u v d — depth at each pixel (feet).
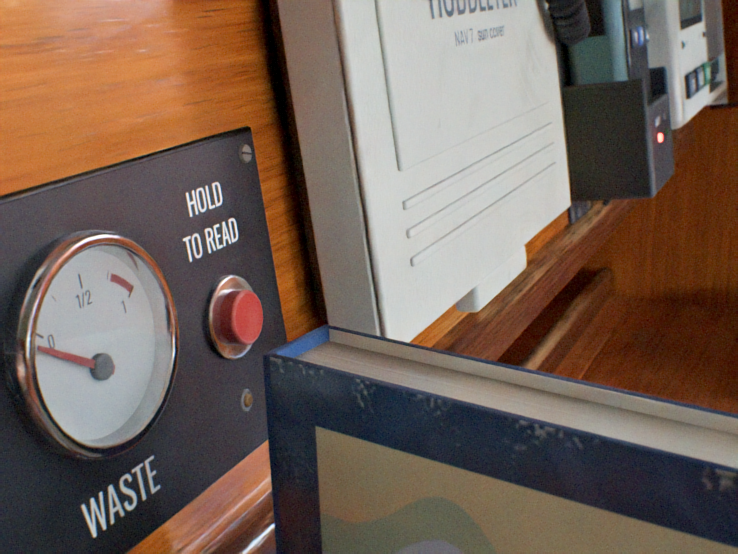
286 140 0.990
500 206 1.247
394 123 0.979
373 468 0.713
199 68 0.864
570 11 1.389
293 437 0.754
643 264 3.241
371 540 0.733
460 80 1.131
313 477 0.752
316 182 0.955
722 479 0.558
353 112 0.917
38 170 0.695
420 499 0.695
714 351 2.808
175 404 0.808
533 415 0.656
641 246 3.227
